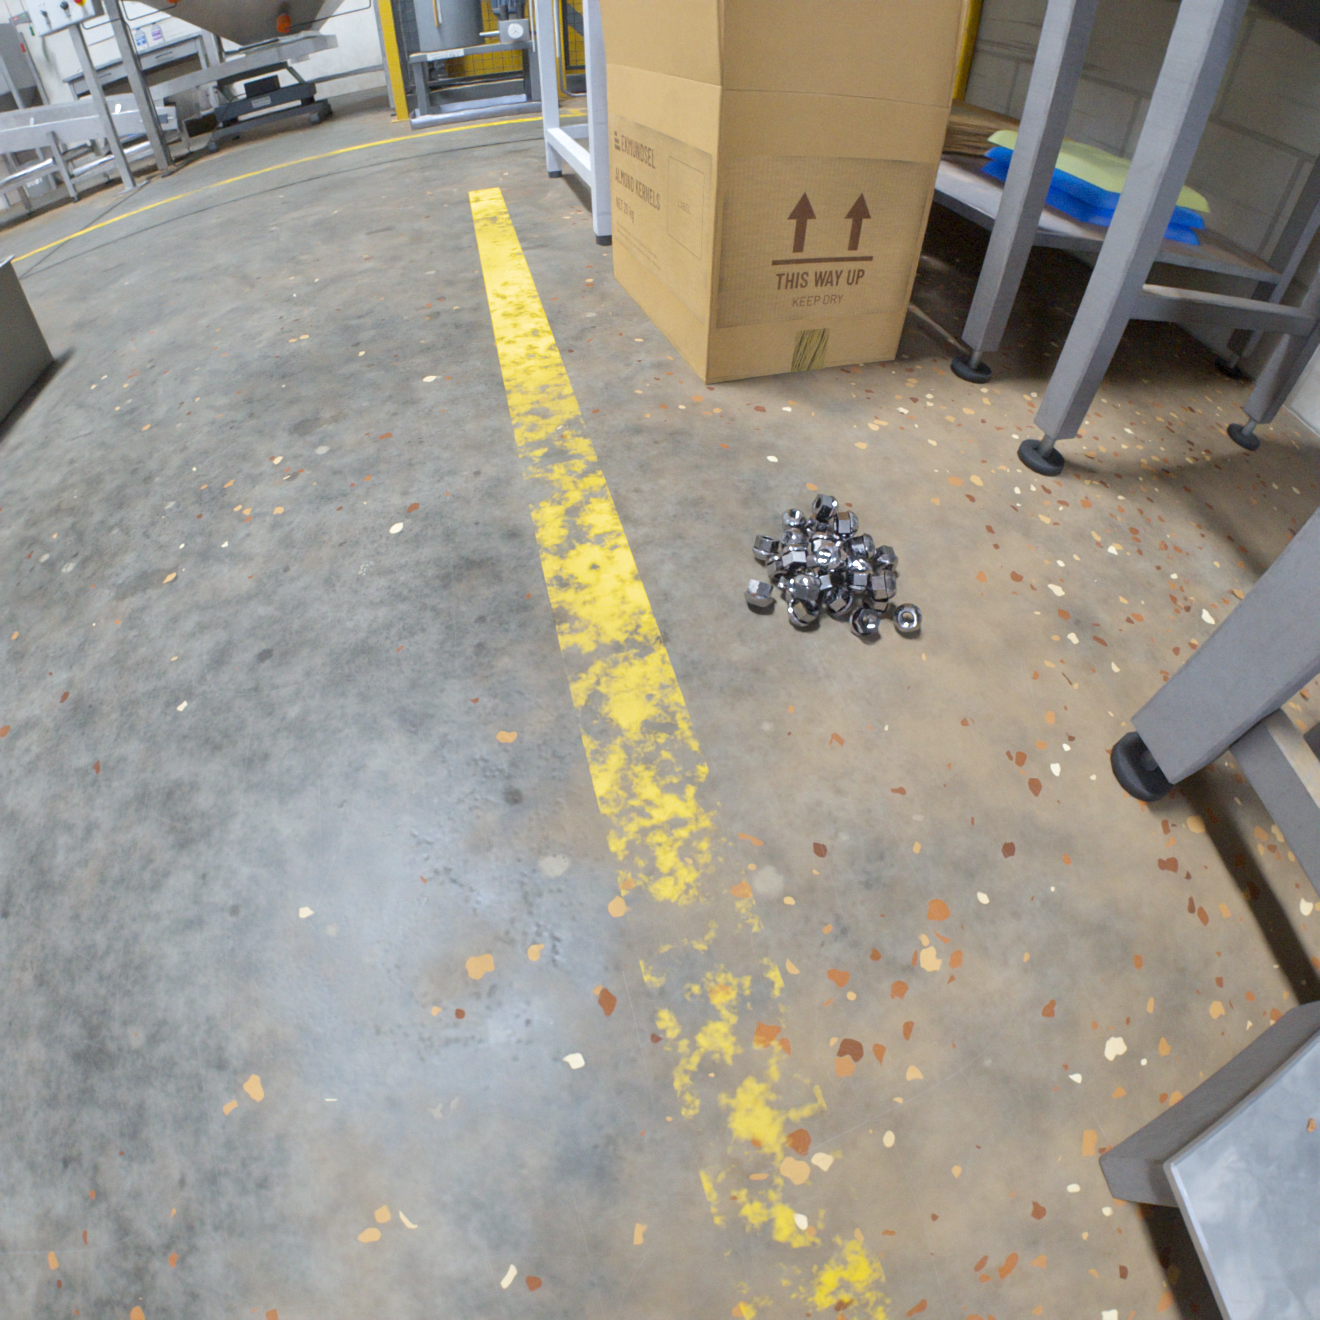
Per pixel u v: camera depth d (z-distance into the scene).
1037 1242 0.244
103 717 0.465
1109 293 0.490
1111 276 0.481
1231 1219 0.179
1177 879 0.373
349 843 0.409
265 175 1.978
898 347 0.840
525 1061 0.327
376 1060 0.322
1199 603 0.541
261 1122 0.291
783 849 0.409
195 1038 0.317
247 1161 0.275
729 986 0.355
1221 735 0.325
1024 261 0.652
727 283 0.658
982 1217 0.258
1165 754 0.375
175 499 0.651
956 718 0.467
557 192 1.369
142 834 0.402
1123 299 0.489
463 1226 0.265
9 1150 0.247
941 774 0.439
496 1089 0.316
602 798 0.433
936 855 0.401
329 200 1.515
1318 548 0.242
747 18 0.441
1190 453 0.715
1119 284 0.476
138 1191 0.251
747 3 0.430
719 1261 0.256
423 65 2.317
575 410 0.723
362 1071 0.317
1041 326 0.933
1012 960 0.353
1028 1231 0.248
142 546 0.602
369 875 0.395
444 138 2.053
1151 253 0.450
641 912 0.384
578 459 0.664
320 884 0.389
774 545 0.554
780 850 0.408
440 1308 0.235
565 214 1.237
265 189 1.774
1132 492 0.650
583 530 0.596
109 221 1.951
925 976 0.352
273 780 0.436
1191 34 0.299
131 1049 0.306
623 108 0.712
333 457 0.682
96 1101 0.280
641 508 0.614
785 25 0.452
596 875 0.399
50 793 0.417
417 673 0.497
